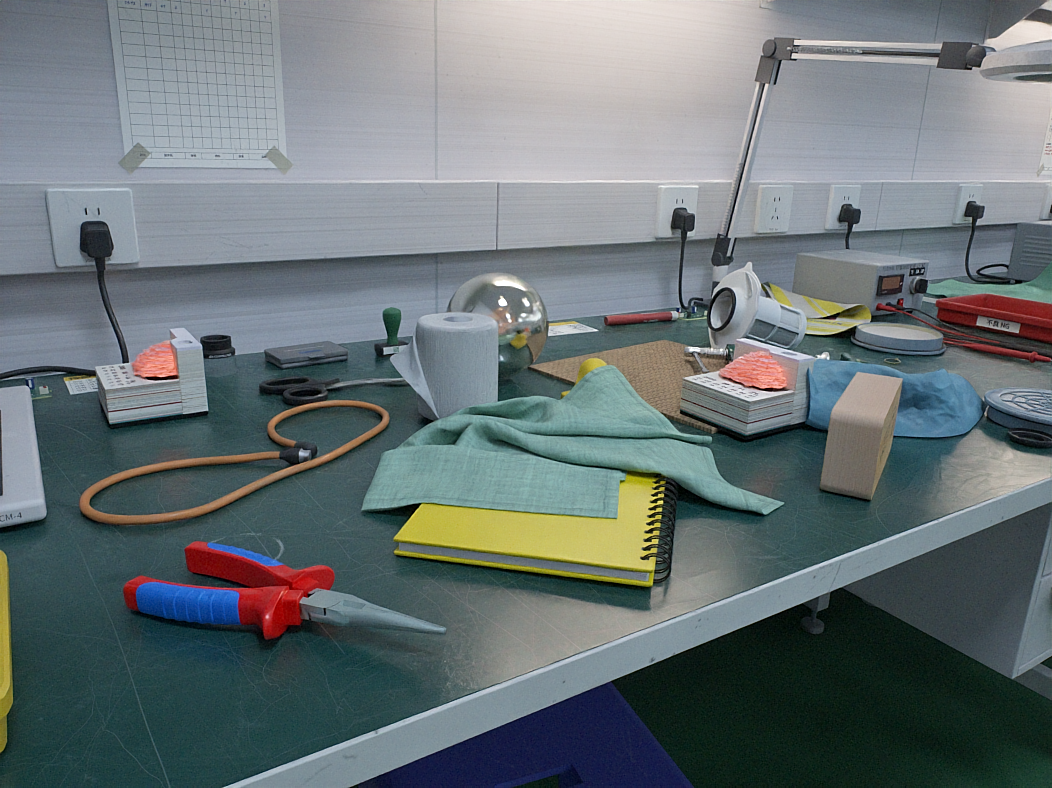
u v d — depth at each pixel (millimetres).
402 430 786
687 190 1346
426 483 627
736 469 713
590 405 798
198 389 801
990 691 1600
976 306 1434
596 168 1294
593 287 1355
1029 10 1673
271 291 1068
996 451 774
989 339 1244
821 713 1524
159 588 463
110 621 466
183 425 783
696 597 508
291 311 1090
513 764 771
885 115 1639
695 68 1348
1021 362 1114
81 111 902
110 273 960
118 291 970
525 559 527
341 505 621
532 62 1184
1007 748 1447
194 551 511
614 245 1355
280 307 1080
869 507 644
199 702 401
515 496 605
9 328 920
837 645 1736
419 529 555
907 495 668
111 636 452
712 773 1370
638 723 832
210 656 437
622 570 514
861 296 1374
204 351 941
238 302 1049
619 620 481
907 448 776
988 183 1832
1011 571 963
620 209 1292
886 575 1110
